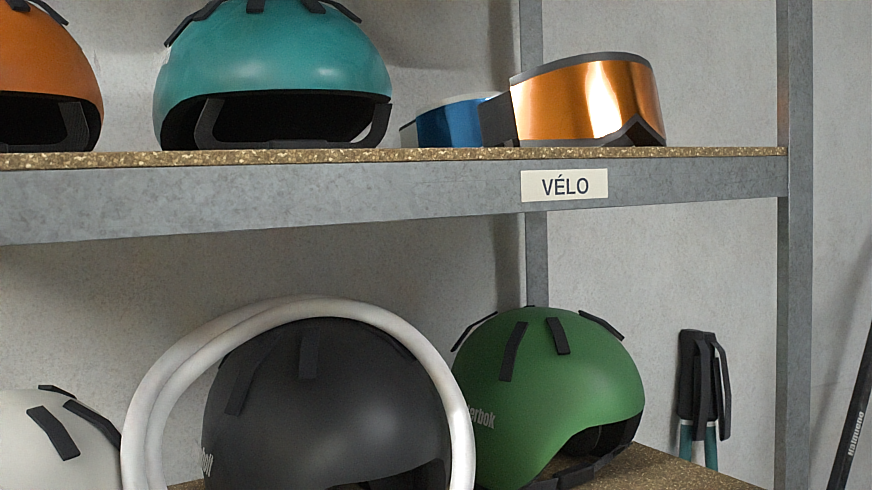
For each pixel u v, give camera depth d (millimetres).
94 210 357
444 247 952
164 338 781
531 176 491
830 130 1374
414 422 556
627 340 1128
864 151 1437
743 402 1283
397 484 659
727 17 1208
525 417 676
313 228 860
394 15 898
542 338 700
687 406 1162
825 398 1414
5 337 703
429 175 452
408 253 926
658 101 676
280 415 542
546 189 498
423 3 917
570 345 689
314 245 862
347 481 529
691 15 1163
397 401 554
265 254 832
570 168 508
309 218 414
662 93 1139
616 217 1103
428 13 922
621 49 1090
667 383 1180
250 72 524
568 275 1061
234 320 621
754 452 1308
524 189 489
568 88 616
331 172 419
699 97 1182
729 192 595
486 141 655
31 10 487
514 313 753
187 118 659
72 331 734
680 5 1149
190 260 790
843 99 1391
